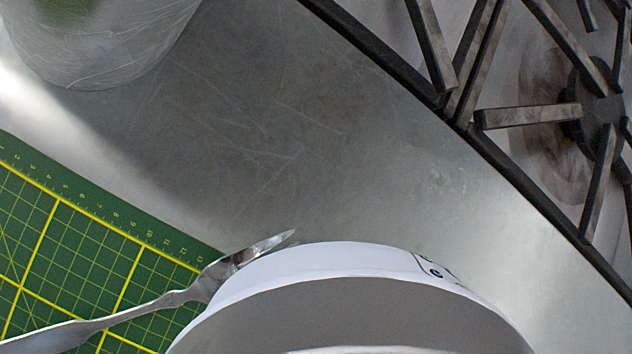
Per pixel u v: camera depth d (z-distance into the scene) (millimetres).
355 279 68
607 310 443
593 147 443
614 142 435
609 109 460
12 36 172
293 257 112
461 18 378
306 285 68
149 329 231
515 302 364
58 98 217
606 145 428
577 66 420
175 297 227
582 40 533
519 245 367
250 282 106
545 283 384
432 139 327
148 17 143
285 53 278
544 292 383
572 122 447
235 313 67
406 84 322
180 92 248
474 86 345
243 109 264
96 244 221
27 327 200
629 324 474
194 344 64
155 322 233
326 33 291
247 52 267
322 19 298
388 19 383
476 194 345
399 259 112
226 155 259
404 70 314
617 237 553
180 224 245
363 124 301
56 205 212
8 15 142
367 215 299
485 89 433
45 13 124
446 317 60
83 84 207
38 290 205
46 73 196
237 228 260
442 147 331
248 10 268
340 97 294
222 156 258
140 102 237
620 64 459
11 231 200
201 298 229
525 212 372
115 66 188
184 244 243
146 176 238
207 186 253
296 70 281
